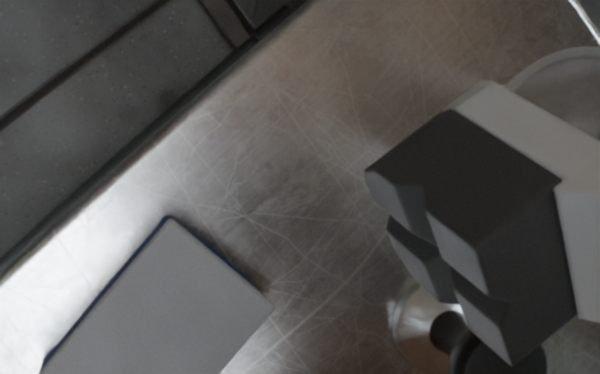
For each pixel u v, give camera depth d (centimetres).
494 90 7.6
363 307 43.2
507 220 6.6
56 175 92.8
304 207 42.0
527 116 7.3
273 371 42.7
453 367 36.0
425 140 7.6
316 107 41.5
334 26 41.1
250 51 41.0
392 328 43.6
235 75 40.5
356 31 41.4
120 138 93.7
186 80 94.4
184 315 38.4
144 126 94.1
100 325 37.7
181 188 40.6
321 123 41.6
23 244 90.8
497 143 7.2
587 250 7.0
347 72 41.5
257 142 41.1
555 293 7.4
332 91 41.5
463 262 7.0
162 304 38.1
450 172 7.2
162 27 93.2
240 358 42.3
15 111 91.4
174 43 93.6
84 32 91.4
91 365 37.8
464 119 7.5
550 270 7.2
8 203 92.1
